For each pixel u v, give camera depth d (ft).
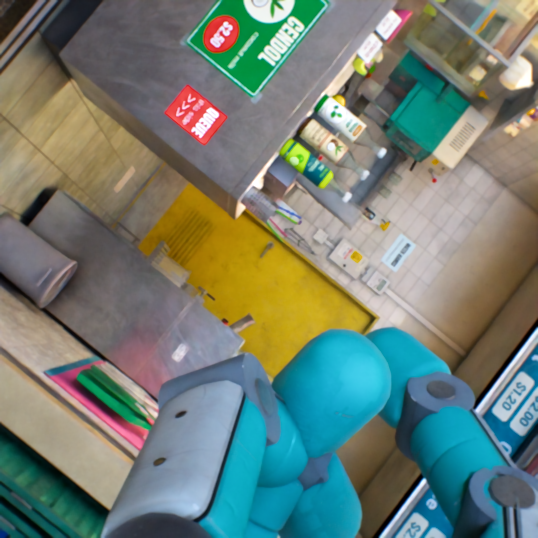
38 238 13.049
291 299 21.264
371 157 21.191
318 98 9.680
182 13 9.637
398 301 20.986
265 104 9.642
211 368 0.512
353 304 21.348
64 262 12.961
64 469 8.584
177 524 0.360
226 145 9.594
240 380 0.492
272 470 0.549
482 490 0.554
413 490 9.298
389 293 20.982
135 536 0.352
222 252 21.221
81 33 9.560
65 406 8.841
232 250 21.237
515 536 0.518
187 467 0.400
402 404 0.654
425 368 0.661
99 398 9.868
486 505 0.543
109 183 17.785
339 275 21.005
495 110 18.002
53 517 7.682
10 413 8.579
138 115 9.553
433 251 21.169
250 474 0.440
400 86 18.853
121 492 0.405
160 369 13.821
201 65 9.621
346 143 21.172
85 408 9.474
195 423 0.442
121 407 9.887
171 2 9.636
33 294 12.869
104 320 13.806
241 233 21.270
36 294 12.837
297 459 0.566
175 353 13.845
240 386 0.488
